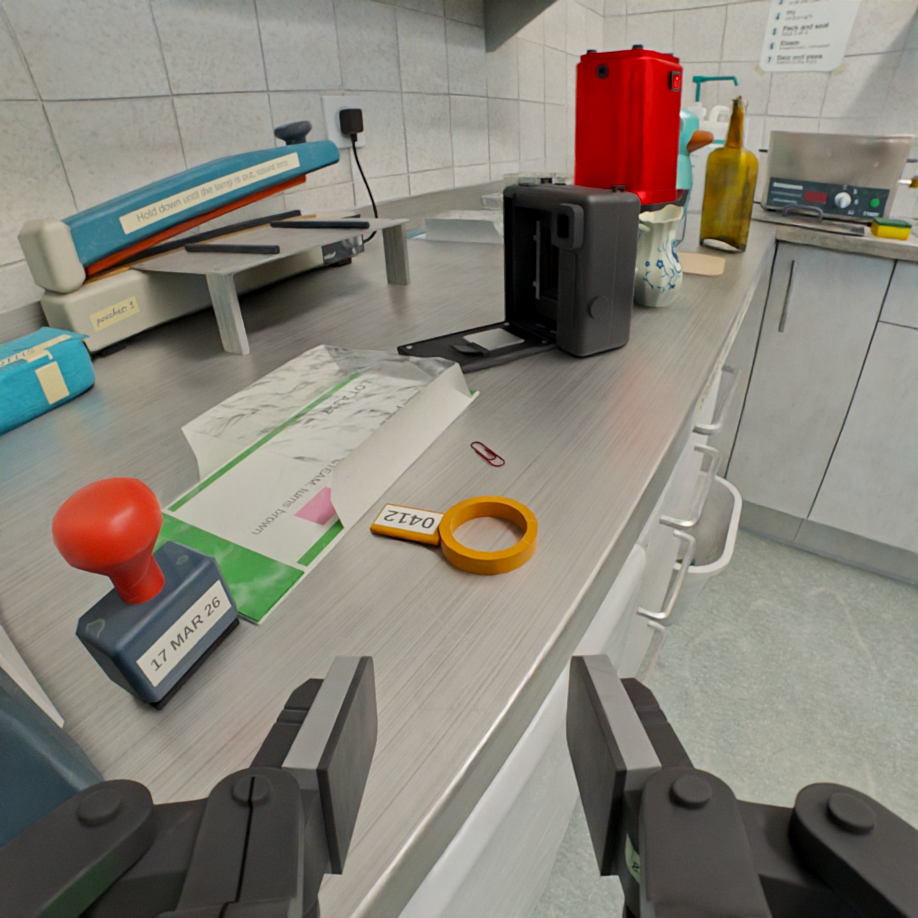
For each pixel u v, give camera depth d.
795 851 0.052
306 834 0.060
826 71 1.170
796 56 1.188
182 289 0.512
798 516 1.368
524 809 0.225
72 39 0.439
